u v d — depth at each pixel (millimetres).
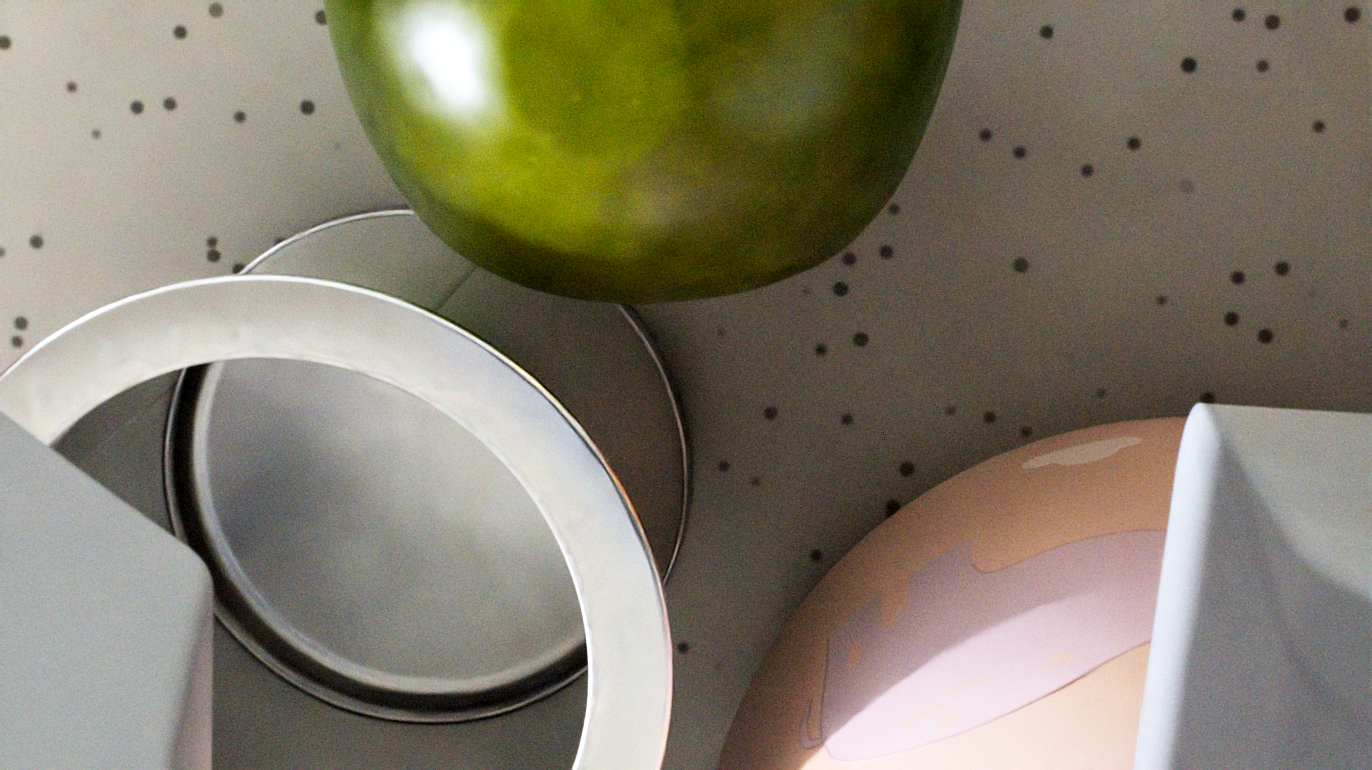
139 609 104
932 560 290
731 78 251
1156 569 268
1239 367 325
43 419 265
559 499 263
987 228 325
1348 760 114
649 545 263
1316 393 325
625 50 250
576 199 255
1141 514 282
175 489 333
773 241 264
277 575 338
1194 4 319
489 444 262
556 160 253
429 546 336
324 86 328
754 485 332
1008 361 327
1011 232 325
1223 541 131
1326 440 132
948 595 279
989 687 255
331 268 296
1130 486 291
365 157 329
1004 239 325
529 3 250
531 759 310
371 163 329
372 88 263
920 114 269
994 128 323
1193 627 136
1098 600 264
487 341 261
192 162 331
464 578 336
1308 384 325
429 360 261
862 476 331
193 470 336
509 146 254
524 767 309
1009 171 324
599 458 262
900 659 271
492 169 256
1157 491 288
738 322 329
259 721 322
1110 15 320
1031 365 327
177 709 96
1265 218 322
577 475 262
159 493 329
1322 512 121
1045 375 327
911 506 314
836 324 328
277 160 330
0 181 333
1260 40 319
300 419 335
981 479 308
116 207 332
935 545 295
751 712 302
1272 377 325
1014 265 325
